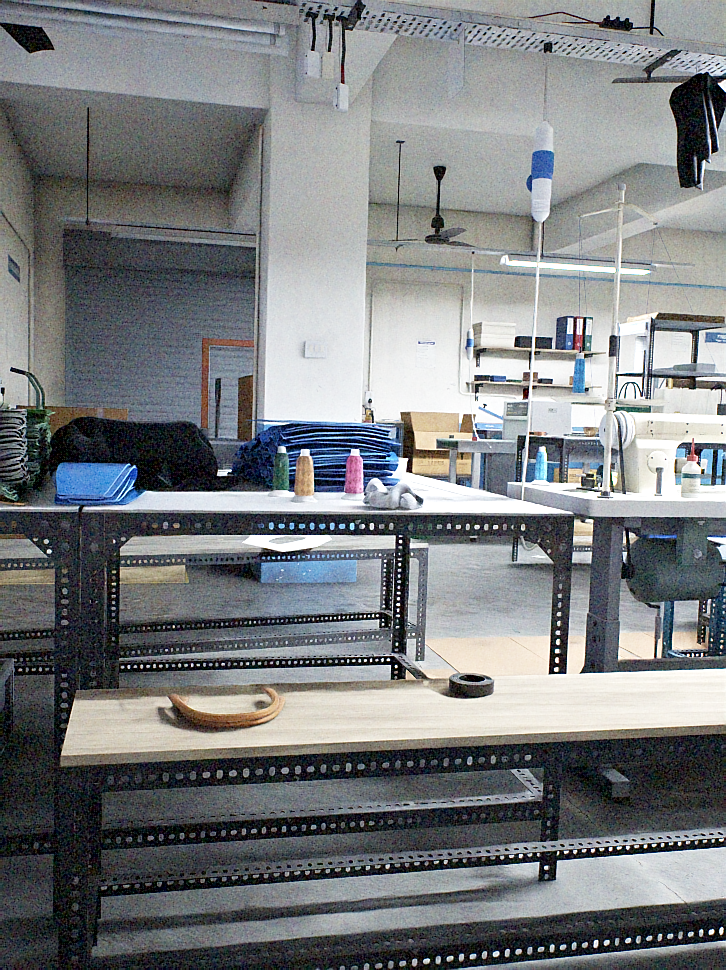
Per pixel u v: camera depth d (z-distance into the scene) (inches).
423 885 75.54
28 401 332.82
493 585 213.94
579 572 236.52
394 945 57.58
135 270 353.63
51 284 347.98
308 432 89.45
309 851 80.79
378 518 71.17
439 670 139.63
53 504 68.58
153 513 67.46
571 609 189.27
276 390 204.64
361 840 83.20
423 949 57.47
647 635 167.32
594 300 396.08
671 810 91.85
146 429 84.41
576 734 58.49
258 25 85.41
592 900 74.02
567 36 91.57
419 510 72.82
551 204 364.27
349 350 207.40
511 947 58.79
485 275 384.57
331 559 138.24
